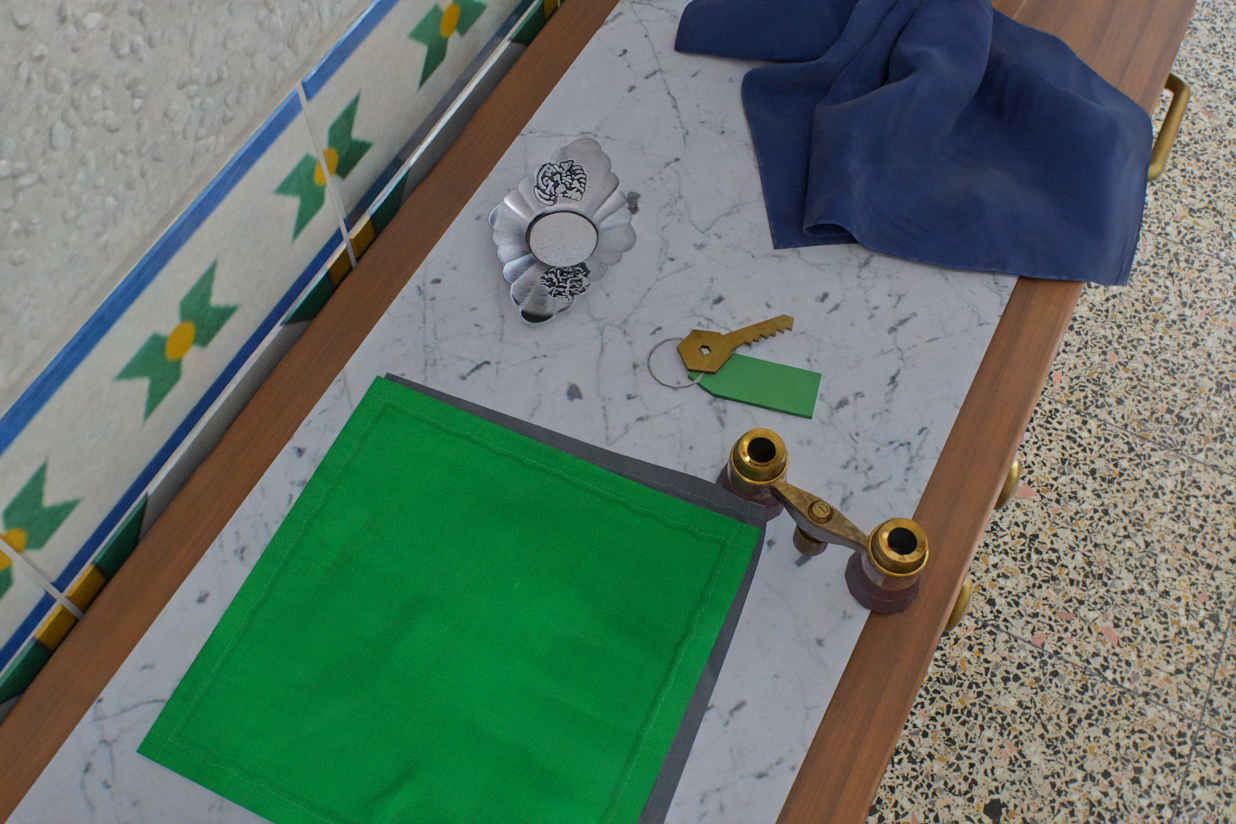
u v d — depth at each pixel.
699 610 0.463
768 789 0.432
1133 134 0.579
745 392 0.510
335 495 0.487
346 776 0.431
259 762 0.434
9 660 0.453
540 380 0.516
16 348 0.395
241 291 0.494
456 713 0.443
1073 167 0.562
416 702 0.445
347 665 0.452
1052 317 0.536
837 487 0.491
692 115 0.591
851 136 0.543
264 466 0.498
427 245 0.554
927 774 1.319
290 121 0.474
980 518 0.487
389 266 0.548
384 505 0.484
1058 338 0.530
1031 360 0.524
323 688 0.447
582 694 0.447
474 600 0.465
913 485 0.492
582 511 0.483
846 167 0.538
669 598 0.465
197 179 0.445
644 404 0.510
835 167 0.540
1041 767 1.323
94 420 0.440
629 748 0.437
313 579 0.469
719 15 0.601
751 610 0.465
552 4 0.651
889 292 0.539
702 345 0.519
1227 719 1.349
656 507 0.484
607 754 0.436
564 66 0.611
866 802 0.432
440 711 0.443
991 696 1.362
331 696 0.446
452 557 0.473
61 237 0.393
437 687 0.448
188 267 0.454
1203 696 1.362
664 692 0.447
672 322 0.531
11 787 0.433
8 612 0.441
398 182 0.577
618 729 0.440
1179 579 1.432
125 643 0.460
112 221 0.412
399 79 0.537
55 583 0.461
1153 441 1.525
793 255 0.549
